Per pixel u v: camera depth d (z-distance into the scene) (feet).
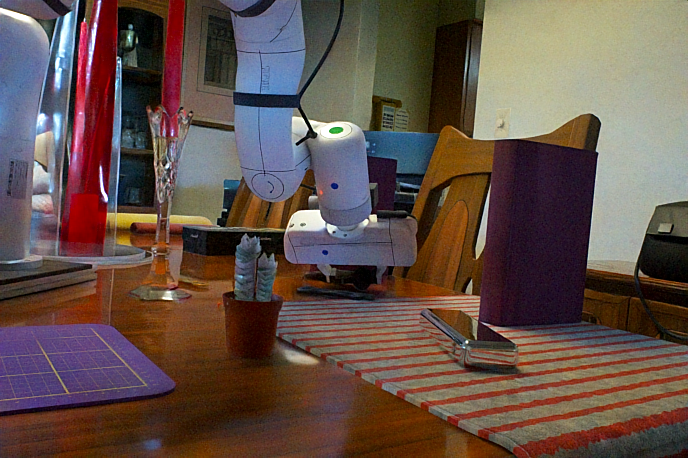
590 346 2.176
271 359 1.728
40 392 1.297
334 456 1.114
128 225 5.719
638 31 6.570
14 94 2.371
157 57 10.280
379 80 13.502
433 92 14.332
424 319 2.143
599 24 6.941
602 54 6.899
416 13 13.946
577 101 7.134
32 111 2.456
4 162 2.364
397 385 1.533
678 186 6.180
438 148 4.186
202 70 11.090
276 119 2.438
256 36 2.348
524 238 2.419
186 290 2.756
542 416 1.380
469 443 1.226
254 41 2.364
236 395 1.403
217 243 4.249
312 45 11.793
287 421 1.267
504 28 8.037
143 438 1.127
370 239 2.976
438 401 1.433
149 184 10.397
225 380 1.506
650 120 6.433
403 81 13.900
